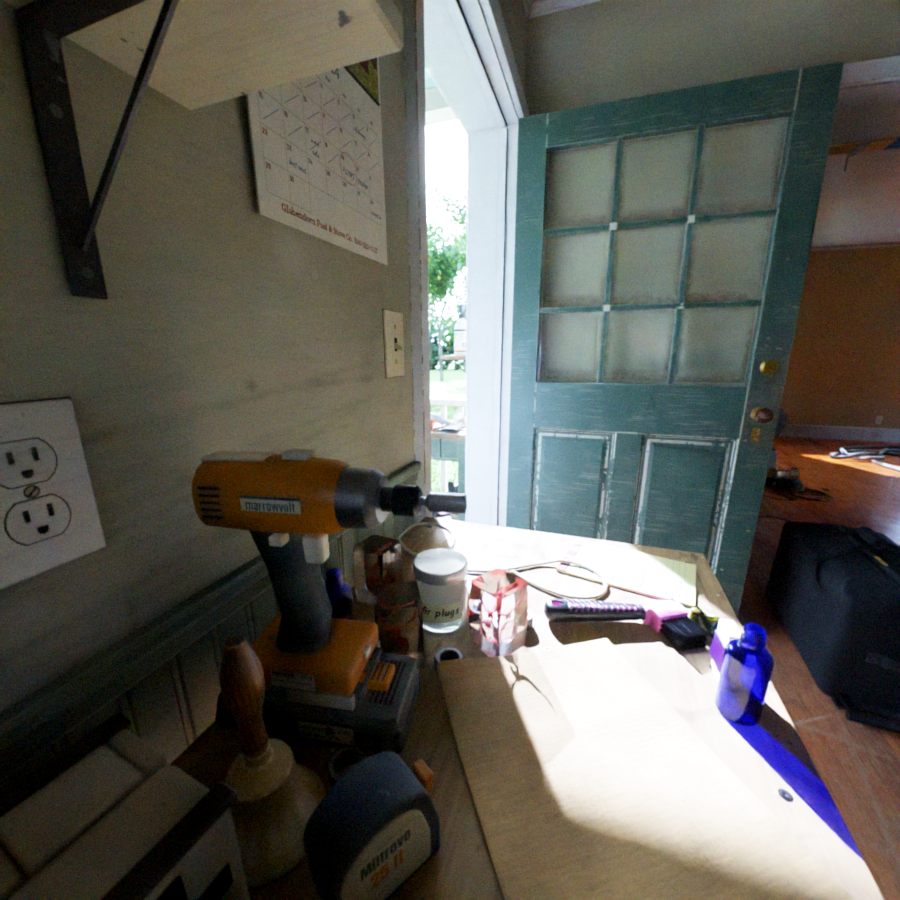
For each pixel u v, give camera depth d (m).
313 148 0.477
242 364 0.419
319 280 0.523
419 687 0.402
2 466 0.245
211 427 0.390
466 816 0.299
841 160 2.793
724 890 0.251
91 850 0.194
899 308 5.020
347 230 0.554
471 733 0.359
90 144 0.278
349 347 0.600
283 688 0.362
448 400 2.536
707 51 1.401
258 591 0.456
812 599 1.520
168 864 0.187
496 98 1.396
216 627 0.412
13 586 0.259
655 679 0.424
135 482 0.327
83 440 0.290
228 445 0.411
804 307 5.337
